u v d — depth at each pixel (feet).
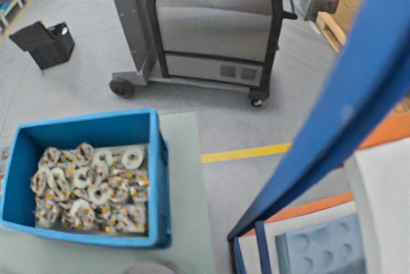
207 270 1.072
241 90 4.501
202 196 1.295
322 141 0.458
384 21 0.214
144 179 1.192
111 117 1.156
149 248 1.108
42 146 1.367
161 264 0.601
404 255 0.351
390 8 0.193
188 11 3.226
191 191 1.312
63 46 5.571
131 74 4.511
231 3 2.990
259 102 4.615
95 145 1.404
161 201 1.129
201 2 3.067
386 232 0.397
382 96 0.374
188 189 1.319
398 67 0.310
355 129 0.490
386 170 0.483
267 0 2.832
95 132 1.268
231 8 3.048
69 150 1.427
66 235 0.826
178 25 3.496
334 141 0.600
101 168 1.177
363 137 0.459
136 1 3.503
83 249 1.120
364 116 0.448
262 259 1.287
